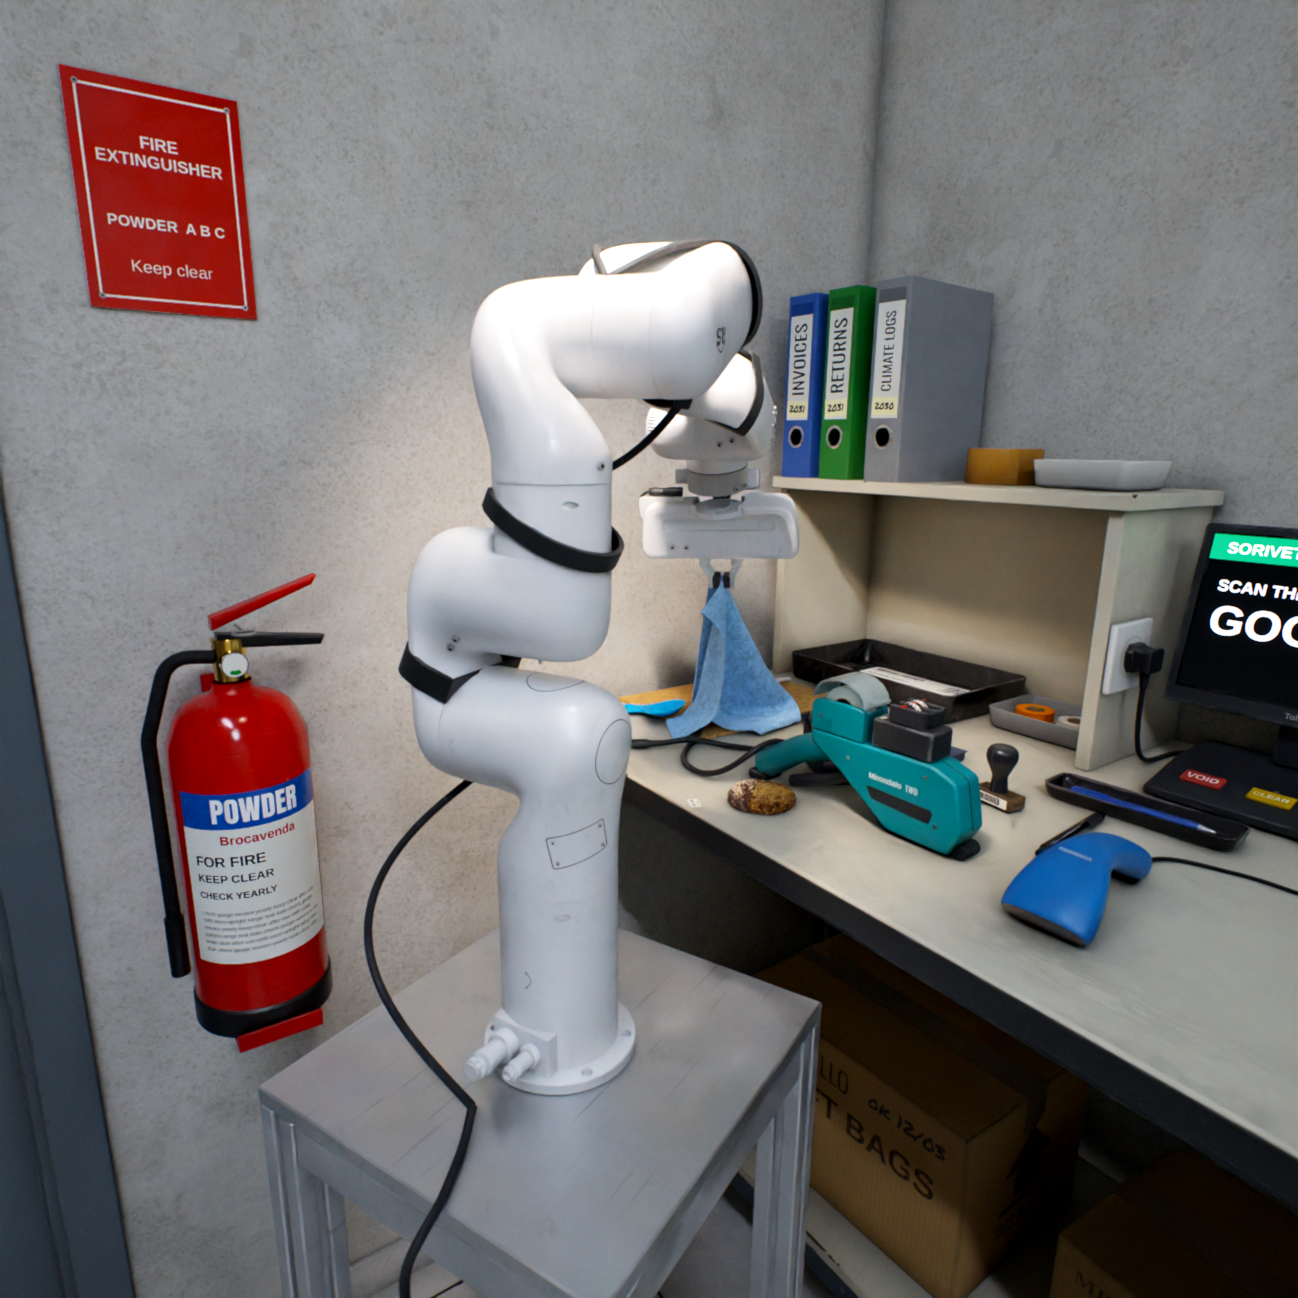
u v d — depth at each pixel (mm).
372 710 1145
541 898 637
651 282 582
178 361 939
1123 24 1110
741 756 985
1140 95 1105
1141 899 748
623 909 1469
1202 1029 581
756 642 1519
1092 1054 570
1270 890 765
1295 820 868
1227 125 1032
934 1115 1072
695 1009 763
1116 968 648
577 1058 674
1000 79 1253
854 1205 1204
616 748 625
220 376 965
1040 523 1271
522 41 1078
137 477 939
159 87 878
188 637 1000
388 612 1130
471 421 1141
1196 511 1062
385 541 1108
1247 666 970
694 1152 609
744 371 851
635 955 842
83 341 888
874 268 1477
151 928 1043
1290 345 1009
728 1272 1371
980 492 1099
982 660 1381
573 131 1140
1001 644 1349
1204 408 1091
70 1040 1006
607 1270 521
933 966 671
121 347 908
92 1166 1048
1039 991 620
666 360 580
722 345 609
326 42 957
